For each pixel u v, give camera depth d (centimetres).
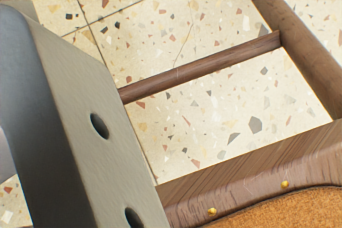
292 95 118.0
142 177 8.1
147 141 115.0
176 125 115.3
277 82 116.9
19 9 9.2
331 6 115.2
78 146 7.4
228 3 111.5
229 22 112.4
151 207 7.9
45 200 7.2
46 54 7.8
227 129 117.3
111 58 110.1
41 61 7.7
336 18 115.9
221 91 115.3
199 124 116.1
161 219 7.9
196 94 114.5
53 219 7.1
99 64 8.7
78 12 107.2
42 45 7.8
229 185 67.8
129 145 8.2
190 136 116.3
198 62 90.6
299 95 118.3
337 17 115.9
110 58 110.1
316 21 115.4
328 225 69.7
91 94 8.2
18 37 7.9
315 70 81.5
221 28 112.4
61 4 106.3
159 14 109.8
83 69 8.3
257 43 91.3
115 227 7.1
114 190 7.5
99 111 8.1
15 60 7.8
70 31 107.7
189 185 68.9
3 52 7.9
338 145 69.0
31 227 7.9
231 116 116.8
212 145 117.5
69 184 7.1
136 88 89.6
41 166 7.3
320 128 71.6
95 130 7.8
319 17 115.3
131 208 7.6
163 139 115.5
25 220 114.4
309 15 114.8
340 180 69.9
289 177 68.7
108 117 8.2
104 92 8.4
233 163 70.2
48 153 7.3
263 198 68.7
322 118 120.3
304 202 68.8
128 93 89.4
